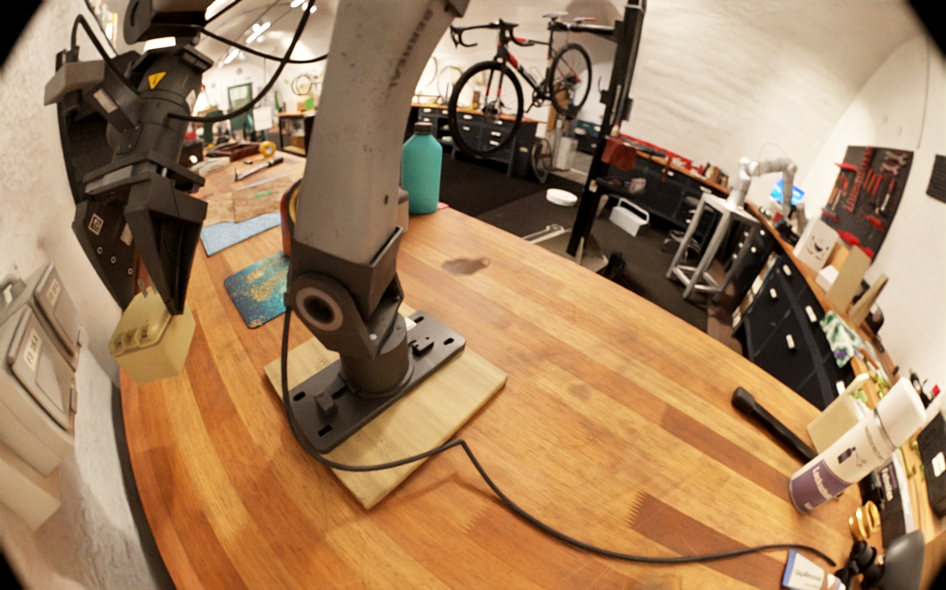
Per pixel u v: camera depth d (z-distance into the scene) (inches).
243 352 11.58
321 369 11.19
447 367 12.20
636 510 8.42
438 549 7.24
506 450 10.16
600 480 9.39
